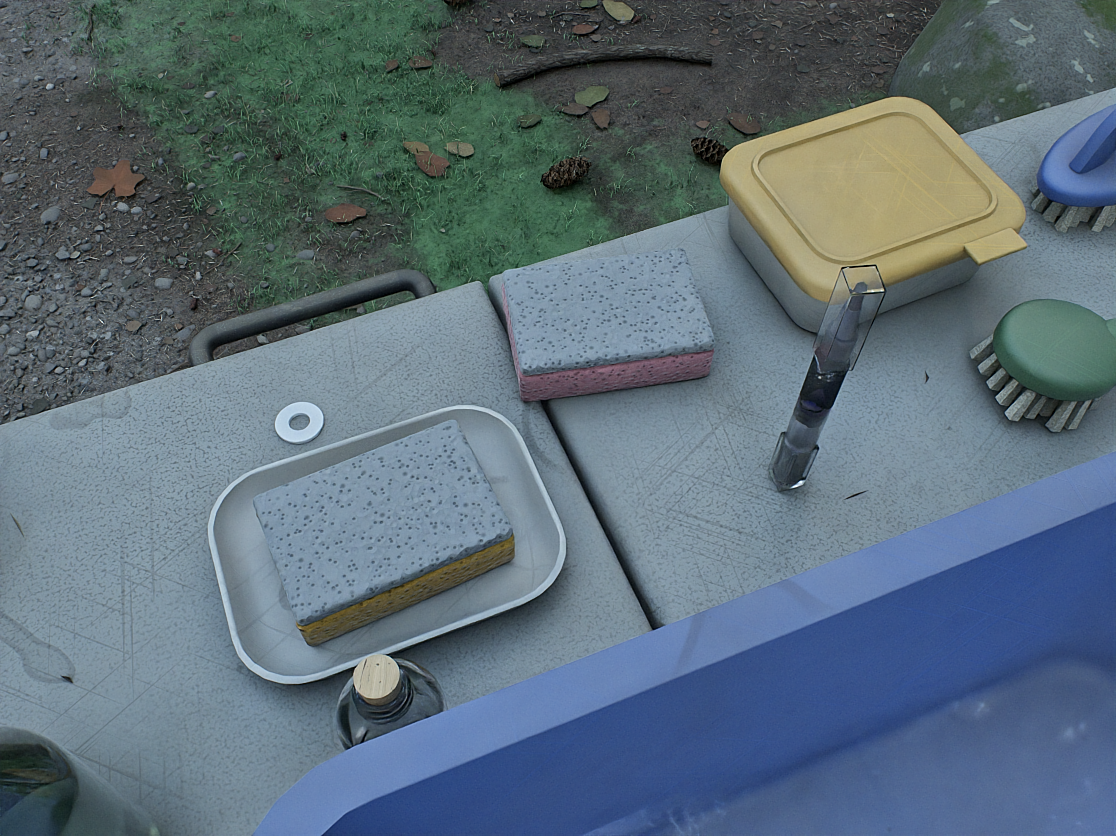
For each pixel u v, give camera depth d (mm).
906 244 511
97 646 447
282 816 284
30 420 514
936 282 545
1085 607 405
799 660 334
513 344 517
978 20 1470
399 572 429
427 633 433
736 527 482
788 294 537
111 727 427
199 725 428
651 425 514
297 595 423
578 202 1690
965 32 1484
